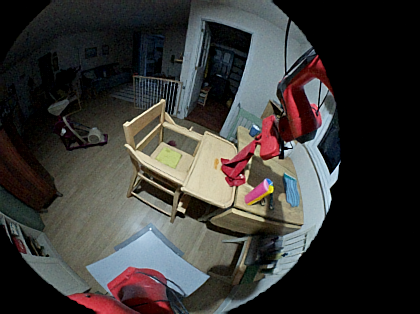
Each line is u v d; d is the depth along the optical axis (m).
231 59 2.768
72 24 0.868
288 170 0.528
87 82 2.630
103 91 3.244
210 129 2.095
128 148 0.517
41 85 1.758
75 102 2.647
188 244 0.751
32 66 1.179
